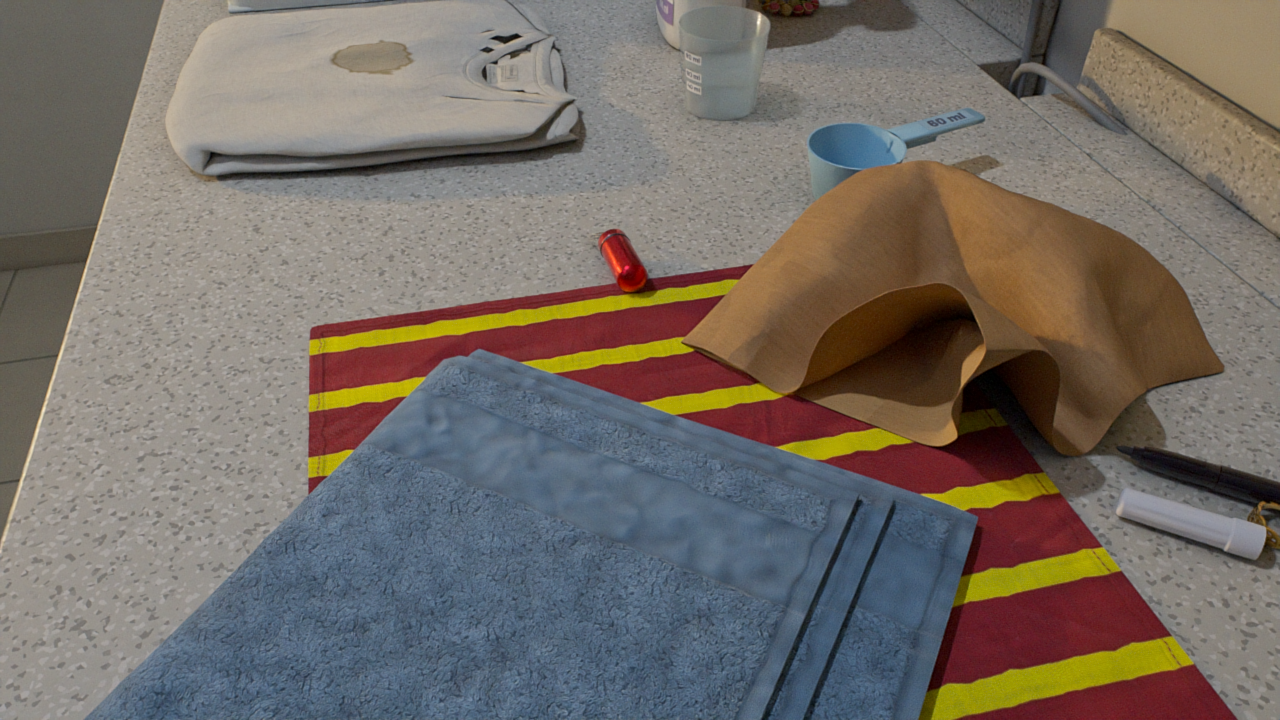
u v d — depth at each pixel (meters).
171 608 0.373
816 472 0.410
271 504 0.412
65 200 2.042
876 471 0.427
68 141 1.970
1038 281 0.458
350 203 0.594
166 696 0.327
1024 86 0.768
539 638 0.344
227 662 0.338
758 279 0.504
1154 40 0.659
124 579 0.383
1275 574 0.389
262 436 0.443
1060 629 0.367
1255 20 0.582
